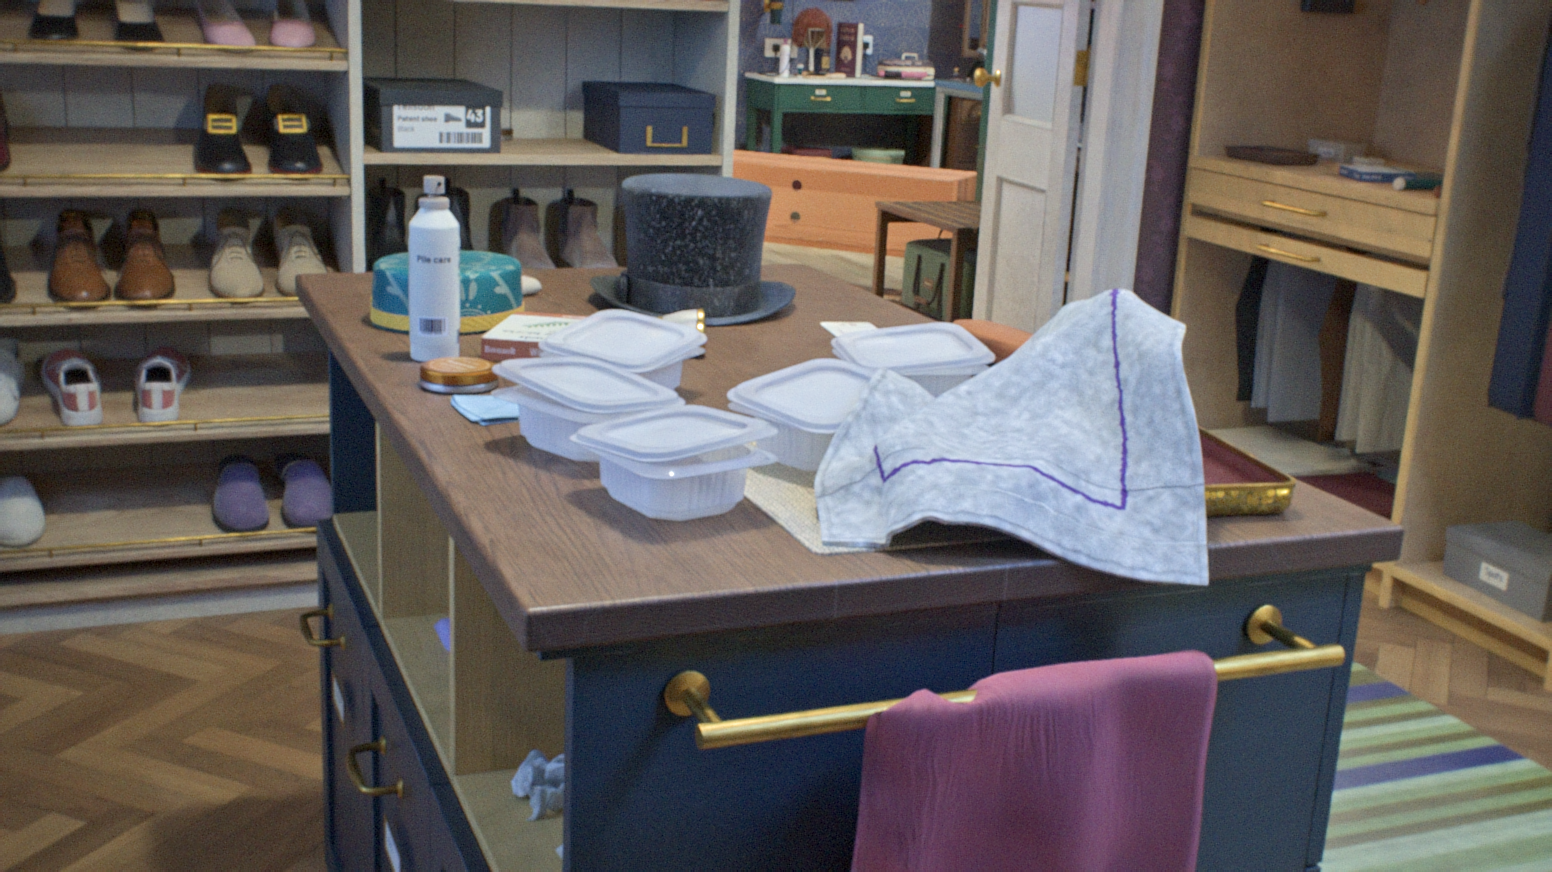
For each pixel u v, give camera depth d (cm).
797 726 107.1
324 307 191.5
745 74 874.3
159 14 326.7
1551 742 308.1
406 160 324.4
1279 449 432.5
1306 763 135.3
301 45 317.9
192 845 249.9
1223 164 414.7
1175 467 123.2
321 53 319.1
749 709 114.4
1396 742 303.7
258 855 248.0
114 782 267.5
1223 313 444.2
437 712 161.7
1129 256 432.6
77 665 310.2
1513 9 341.8
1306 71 433.7
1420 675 336.1
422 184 360.1
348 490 217.7
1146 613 125.0
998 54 474.5
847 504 123.5
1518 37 344.2
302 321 358.3
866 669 117.1
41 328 339.3
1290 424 462.6
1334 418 408.8
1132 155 426.0
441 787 149.2
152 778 269.4
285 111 343.4
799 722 107.2
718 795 115.3
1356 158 418.2
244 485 340.1
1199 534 121.5
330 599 215.9
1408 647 350.6
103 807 259.6
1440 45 423.9
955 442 125.4
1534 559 344.0
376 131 326.7
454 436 142.1
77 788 265.1
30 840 249.1
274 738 285.2
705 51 354.3
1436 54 425.3
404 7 349.1
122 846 248.7
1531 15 343.9
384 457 179.2
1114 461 125.7
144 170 316.4
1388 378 397.4
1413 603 370.6
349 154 322.0
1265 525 128.7
